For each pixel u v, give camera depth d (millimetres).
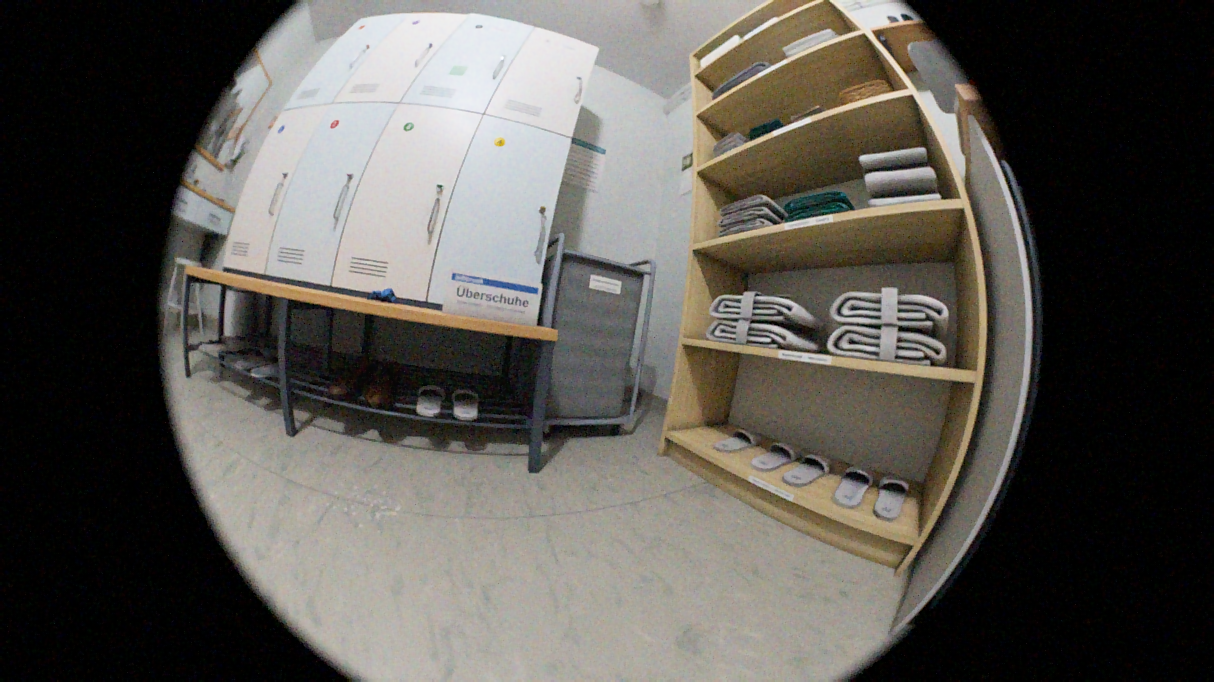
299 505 207
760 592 262
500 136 893
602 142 1632
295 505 198
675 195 1698
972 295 169
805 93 614
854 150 506
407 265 787
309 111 446
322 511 241
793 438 800
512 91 889
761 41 625
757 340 718
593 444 996
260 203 410
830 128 480
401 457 577
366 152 656
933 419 327
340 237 655
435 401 736
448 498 485
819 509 388
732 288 1073
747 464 662
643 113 1774
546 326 931
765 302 724
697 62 1024
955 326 301
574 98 1001
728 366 1079
